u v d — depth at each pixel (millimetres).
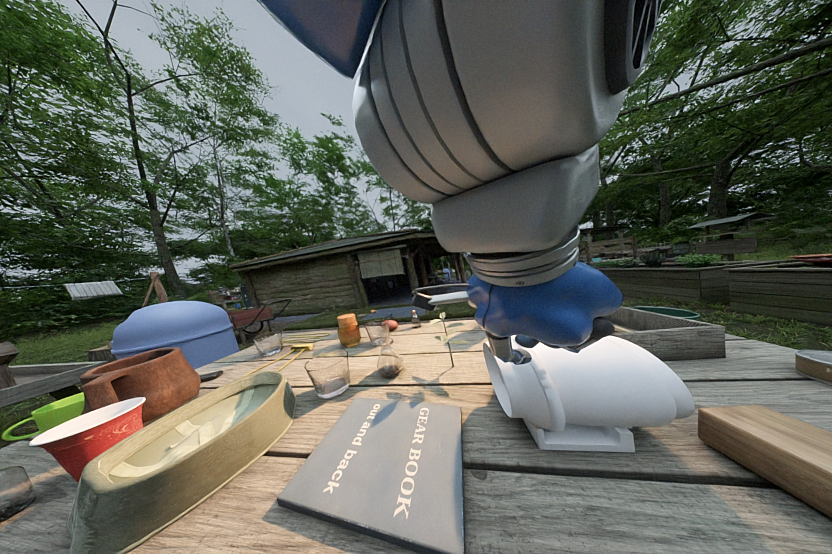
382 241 3729
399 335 661
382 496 174
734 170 6855
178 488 186
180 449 250
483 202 66
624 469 180
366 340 643
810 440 152
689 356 329
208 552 157
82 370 844
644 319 436
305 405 334
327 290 4257
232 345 1233
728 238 2805
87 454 231
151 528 172
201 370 555
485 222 69
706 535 134
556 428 184
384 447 223
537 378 194
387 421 263
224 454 215
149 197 7431
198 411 297
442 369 398
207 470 202
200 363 1048
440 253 10359
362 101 55
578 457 195
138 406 271
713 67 7555
